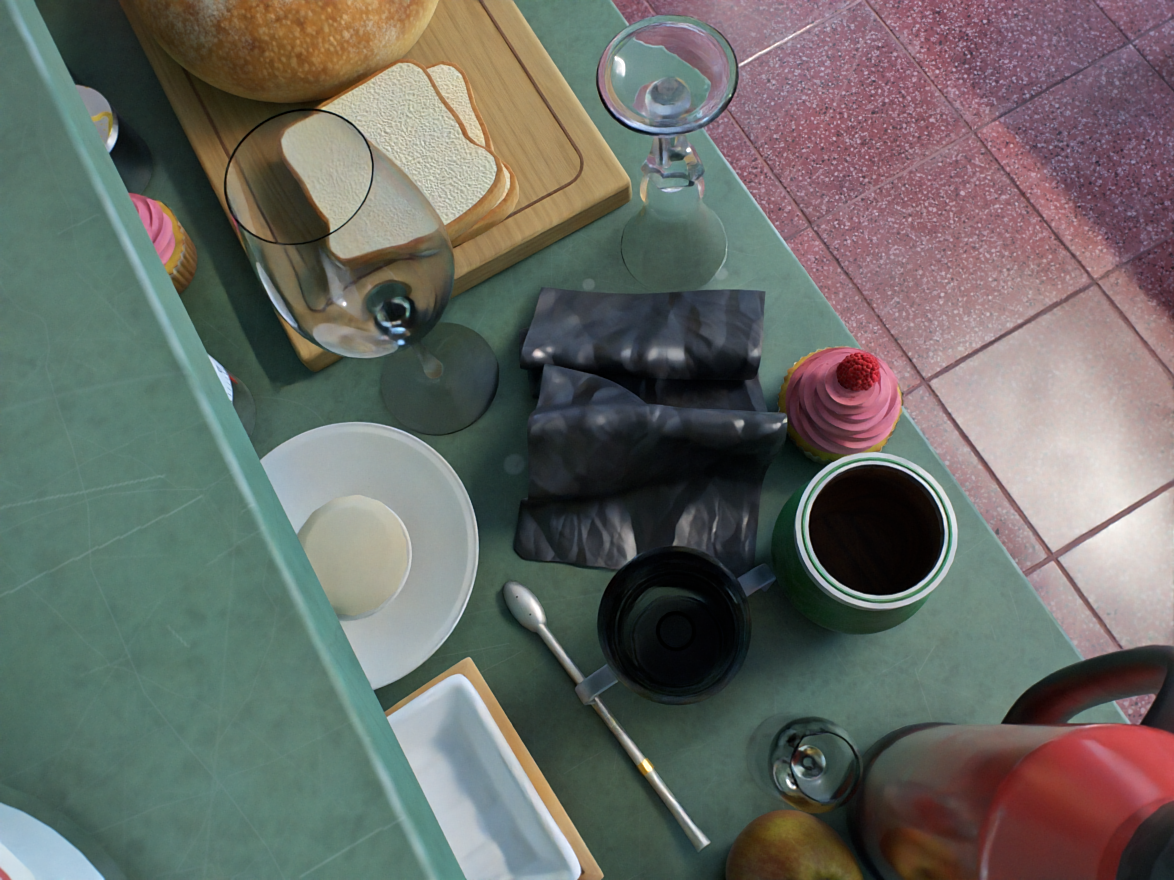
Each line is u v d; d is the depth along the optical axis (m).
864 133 1.592
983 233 1.530
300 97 0.599
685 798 0.514
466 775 0.504
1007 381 1.464
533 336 0.559
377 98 0.584
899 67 1.620
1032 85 1.592
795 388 0.529
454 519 0.546
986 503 1.418
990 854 0.280
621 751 0.523
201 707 0.169
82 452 0.183
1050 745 0.289
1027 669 0.518
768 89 1.628
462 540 0.541
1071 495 1.412
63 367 0.188
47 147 0.202
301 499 0.563
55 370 0.188
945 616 0.528
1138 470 1.414
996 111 1.584
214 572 0.175
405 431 0.580
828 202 1.564
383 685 0.521
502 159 0.597
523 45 0.617
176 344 0.189
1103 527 1.398
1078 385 1.454
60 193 0.199
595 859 0.509
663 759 0.520
